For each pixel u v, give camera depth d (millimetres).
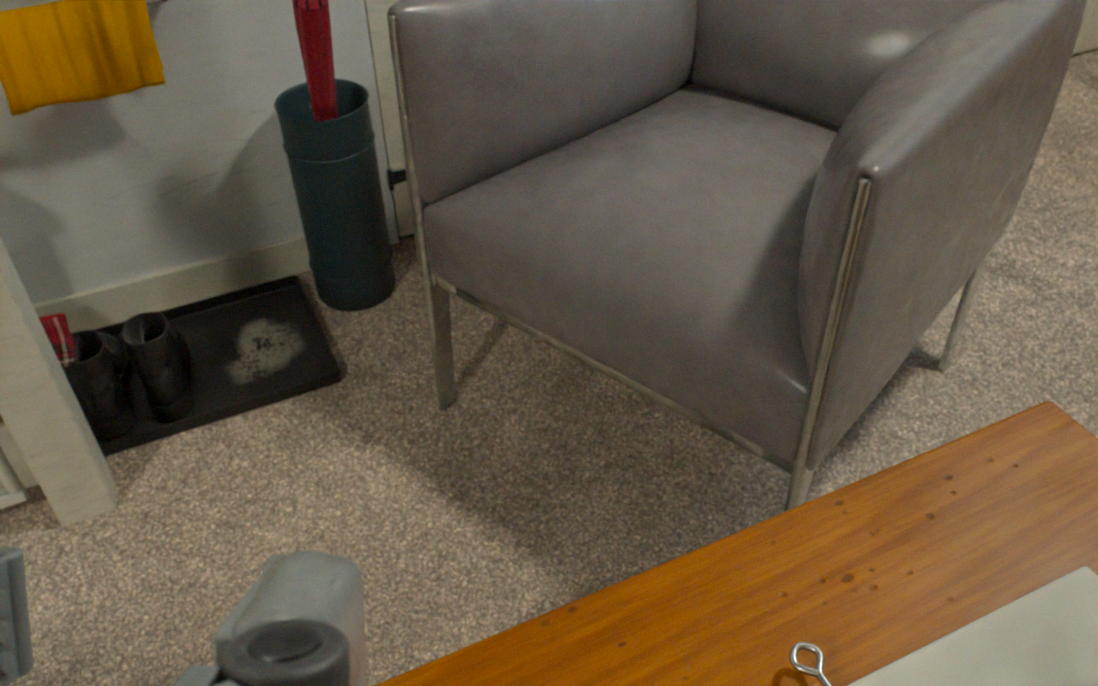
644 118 1476
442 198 1410
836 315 1008
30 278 1768
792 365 1118
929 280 1208
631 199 1296
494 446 1617
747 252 1212
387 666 1309
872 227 931
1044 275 1952
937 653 344
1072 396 1684
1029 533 406
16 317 1261
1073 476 430
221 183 1821
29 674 1309
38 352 1304
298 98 1742
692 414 1264
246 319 1886
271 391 1727
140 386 1743
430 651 1325
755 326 1148
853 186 916
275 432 1651
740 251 1213
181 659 1323
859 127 1045
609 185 1323
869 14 1371
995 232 1456
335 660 96
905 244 1039
